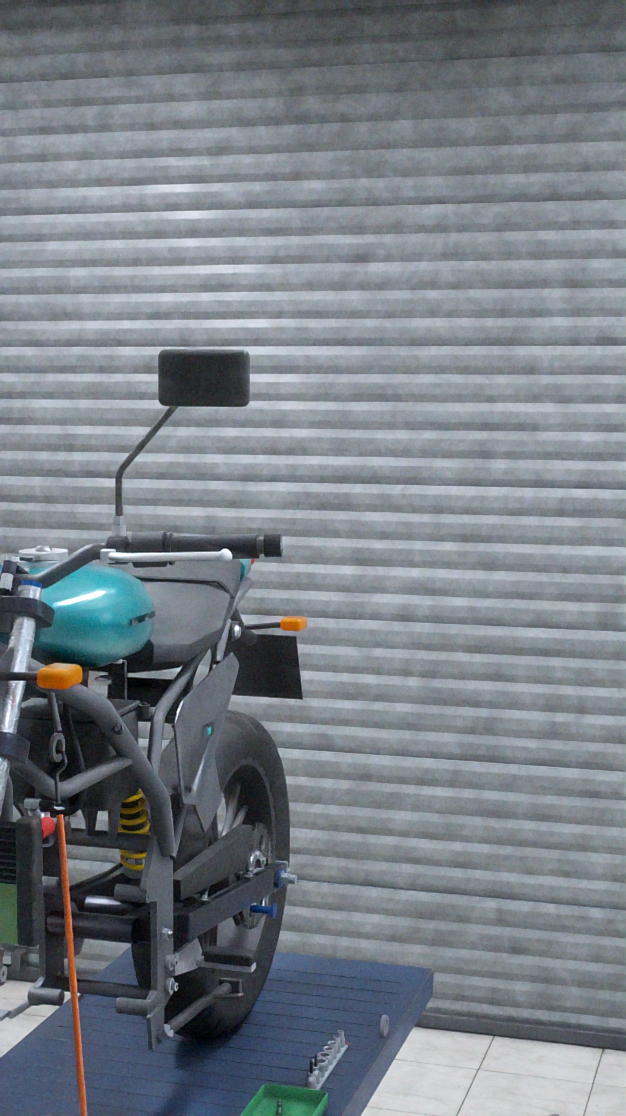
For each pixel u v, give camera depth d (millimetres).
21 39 4770
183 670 2747
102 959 4947
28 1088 2985
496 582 4509
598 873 4497
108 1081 3015
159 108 4666
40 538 4882
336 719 4673
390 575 4592
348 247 4544
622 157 4321
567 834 4509
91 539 4836
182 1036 3219
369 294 4546
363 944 4704
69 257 4780
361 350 4559
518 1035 4576
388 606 4603
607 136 4329
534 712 4515
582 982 4534
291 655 3383
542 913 4544
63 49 4740
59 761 2272
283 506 4662
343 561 4629
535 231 4402
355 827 4682
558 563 4455
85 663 2367
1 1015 2646
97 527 4830
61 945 2772
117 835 2689
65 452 4846
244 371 2130
